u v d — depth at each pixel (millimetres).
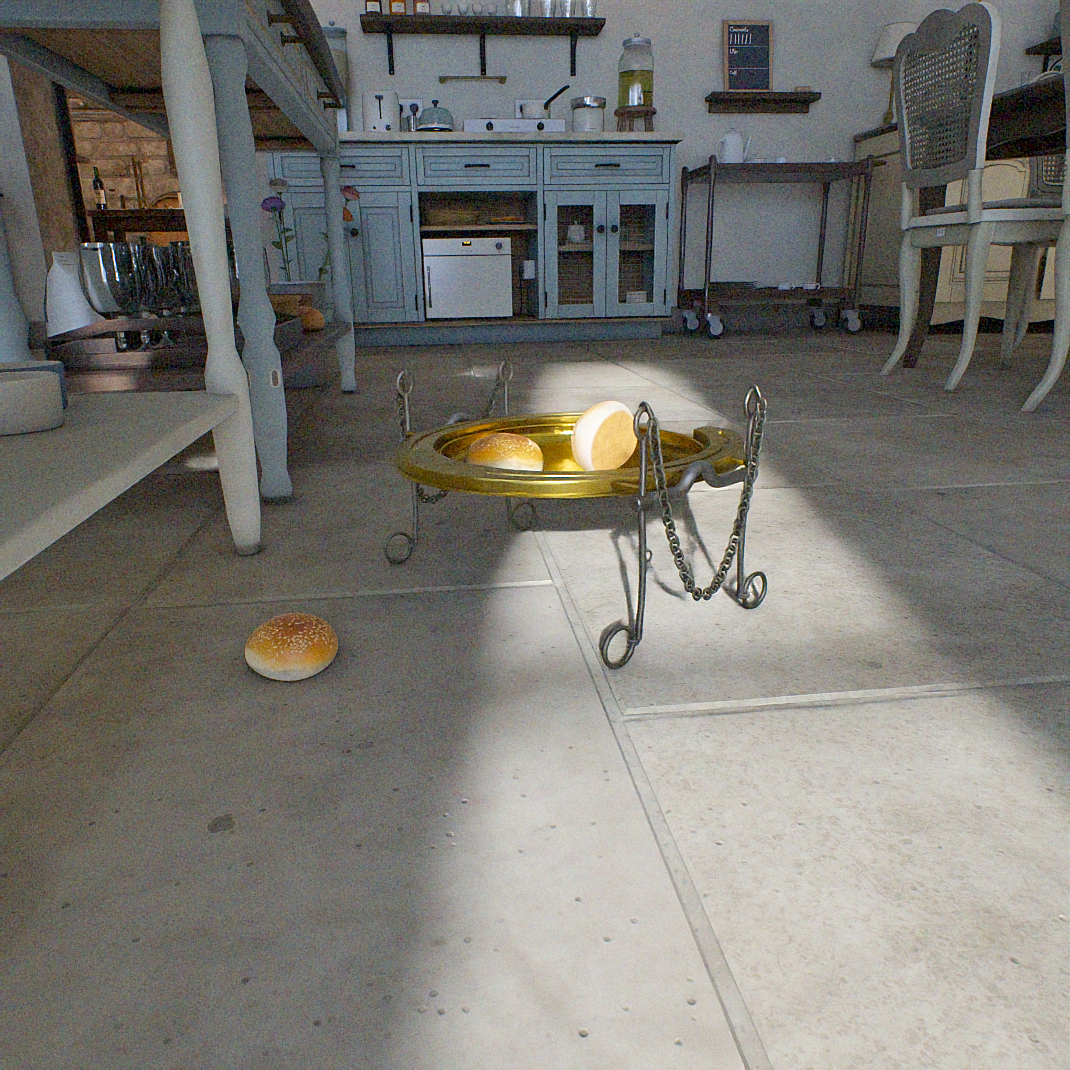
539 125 3700
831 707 645
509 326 3901
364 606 856
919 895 451
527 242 4149
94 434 716
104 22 1036
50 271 2279
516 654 743
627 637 772
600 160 3686
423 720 637
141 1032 378
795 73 4113
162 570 977
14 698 682
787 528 1083
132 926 440
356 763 582
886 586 883
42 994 399
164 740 616
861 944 420
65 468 590
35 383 718
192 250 907
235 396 944
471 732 619
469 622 813
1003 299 3828
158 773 575
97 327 1193
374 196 3612
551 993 395
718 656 731
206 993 398
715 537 1052
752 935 427
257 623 819
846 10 4052
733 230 4310
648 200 3752
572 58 3967
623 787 550
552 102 4023
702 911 448
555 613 830
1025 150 2534
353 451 1601
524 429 990
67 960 419
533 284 3998
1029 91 2037
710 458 768
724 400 2126
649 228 4116
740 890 457
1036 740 595
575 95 4025
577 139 3600
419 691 681
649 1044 368
